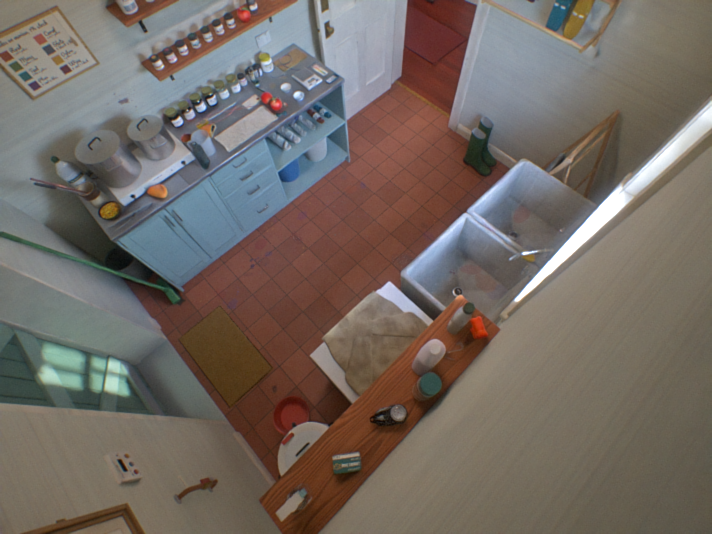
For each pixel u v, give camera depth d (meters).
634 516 0.129
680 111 2.119
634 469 0.148
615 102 2.343
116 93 2.182
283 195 3.076
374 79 3.556
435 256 2.183
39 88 1.898
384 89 3.781
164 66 2.138
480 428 0.423
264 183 2.795
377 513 0.550
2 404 0.993
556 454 0.215
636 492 0.137
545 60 2.494
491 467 0.291
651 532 0.118
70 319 2.005
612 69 2.233
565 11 2.120
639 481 0.141
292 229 3.171
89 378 2.044
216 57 2.468
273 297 2.914
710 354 0.166
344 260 3.028
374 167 3.419
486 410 0.473
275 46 2.732
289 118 2.503
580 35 2.239
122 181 2.145
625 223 0.761
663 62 2.027
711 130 0.605
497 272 2.230
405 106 3.730
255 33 2.552
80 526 0.884
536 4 2.306
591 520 0.146
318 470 1.182
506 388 0.475
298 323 2.818
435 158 3.437
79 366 2.051
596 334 0.332
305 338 2.767
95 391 1.997
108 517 0.978
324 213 3.227
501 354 0.788
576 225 2.069
